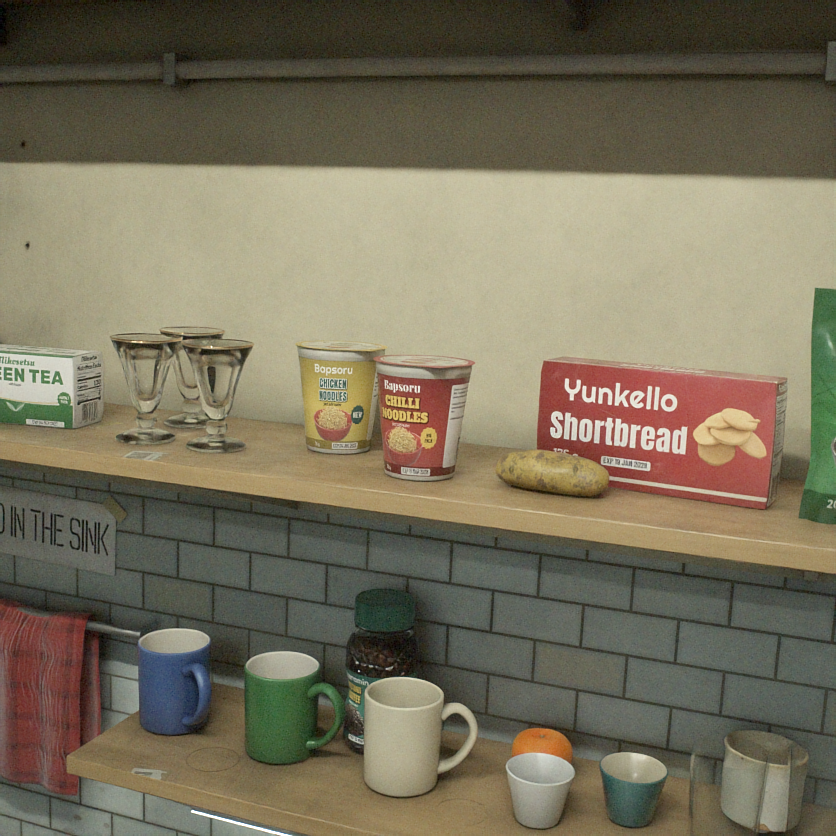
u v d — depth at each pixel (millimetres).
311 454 1087
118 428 1179
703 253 1076
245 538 1305
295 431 1208
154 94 1269
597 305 1120
